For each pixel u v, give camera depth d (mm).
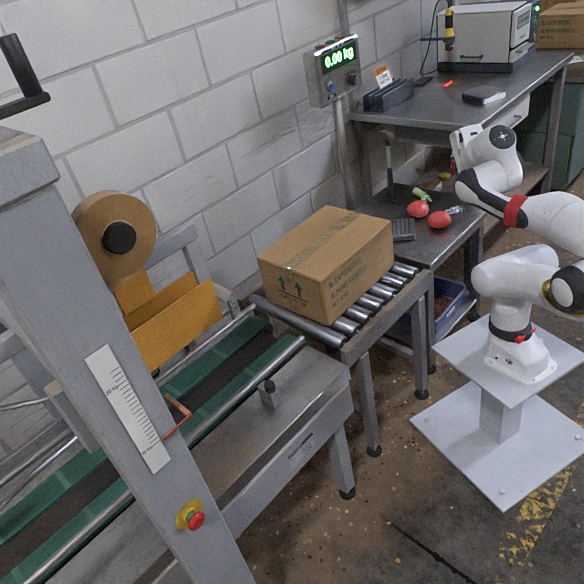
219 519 1103
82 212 1063
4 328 1358
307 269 1583
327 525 1743
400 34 2551
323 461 1947
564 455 1765
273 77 2048
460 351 1693
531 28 2398
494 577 1517
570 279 1093
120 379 794
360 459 1922
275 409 1409
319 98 1888
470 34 2426
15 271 632
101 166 1648
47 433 1508
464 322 2398
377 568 1601
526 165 2886
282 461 1375
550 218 1163
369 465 1895
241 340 1664
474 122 2024
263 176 2179
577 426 1843
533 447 1811
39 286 660
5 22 1337
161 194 1841
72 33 1462
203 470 1295
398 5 2473
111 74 1578
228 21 1820
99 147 1624
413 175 3060
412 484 1802
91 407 775
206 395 1510
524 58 2444
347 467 1707
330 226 1767
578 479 1702
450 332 2363
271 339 1653
